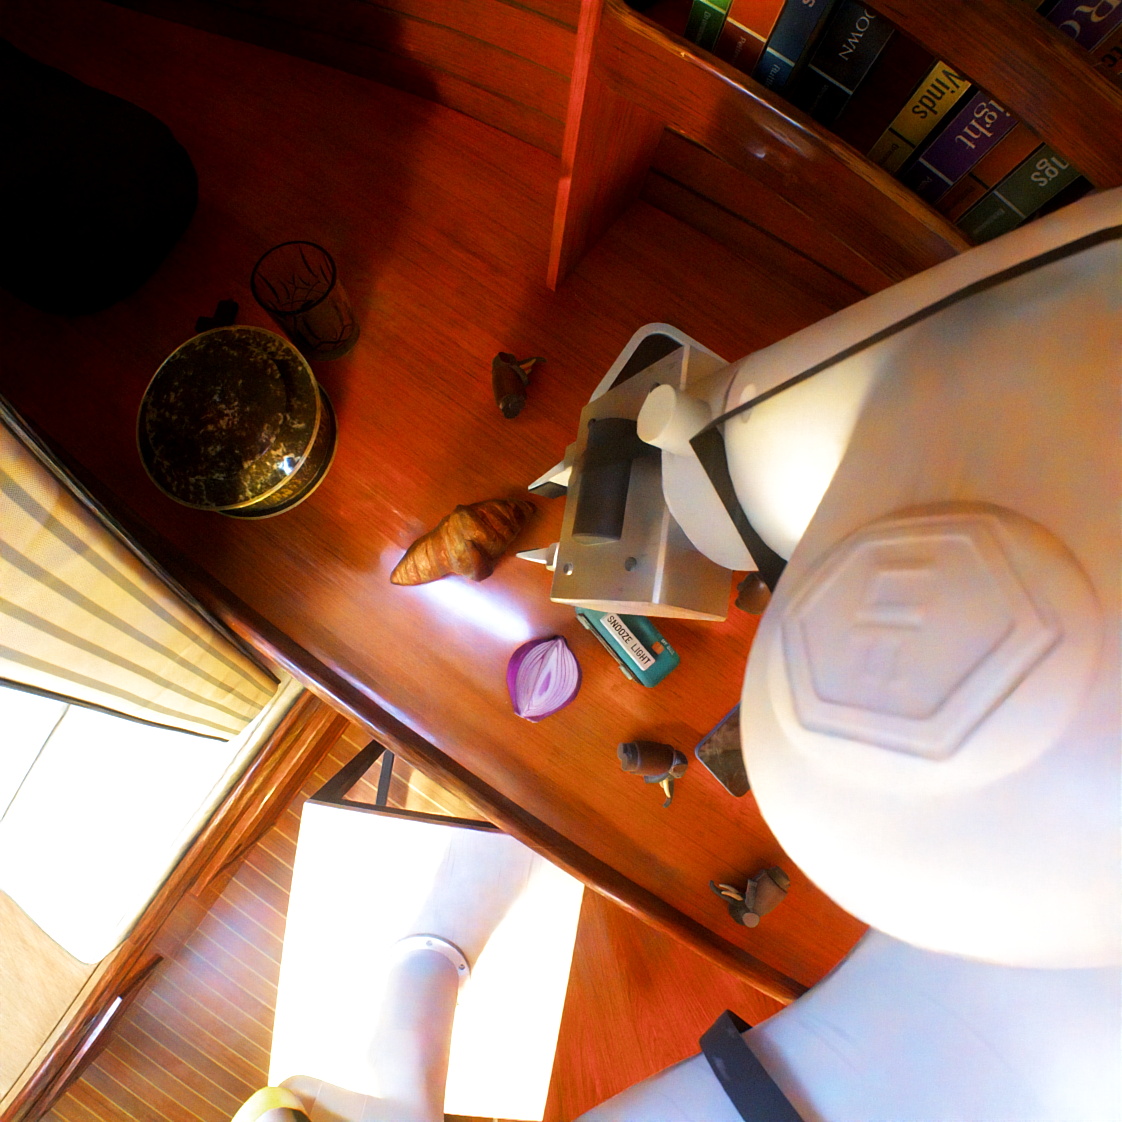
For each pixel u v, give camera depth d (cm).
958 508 6.1
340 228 54.7
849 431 10.8
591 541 22.6
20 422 17.7
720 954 44.4
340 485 50.9
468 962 61.8
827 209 29.2
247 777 76.3
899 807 5.0
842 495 8.6
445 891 62.9
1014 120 21.0
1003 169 24.5
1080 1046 8.5
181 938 106.2
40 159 35.4
